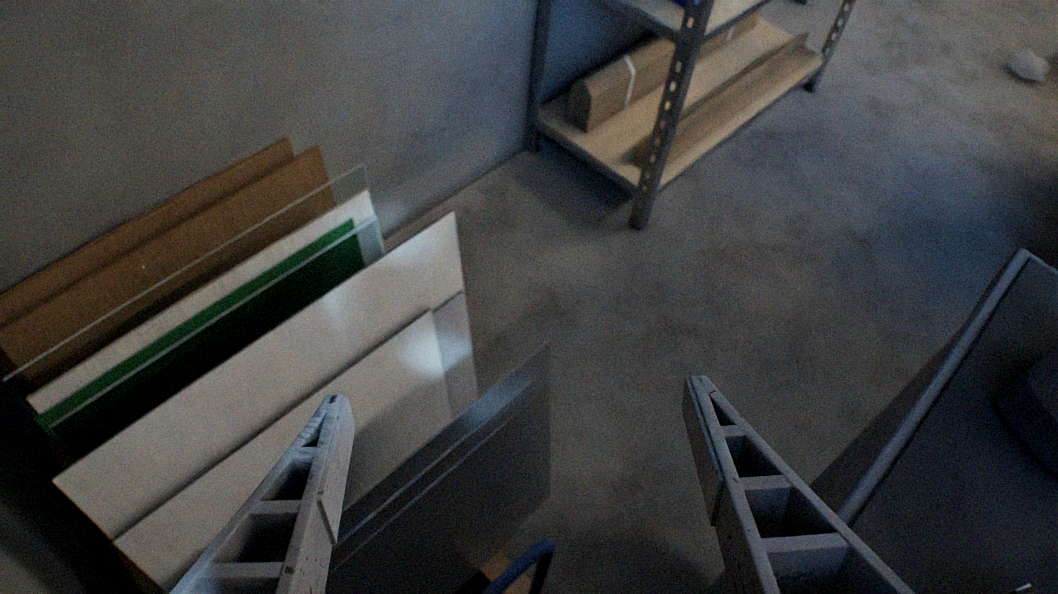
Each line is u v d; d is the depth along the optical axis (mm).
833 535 128
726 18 1440
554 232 1798
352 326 942
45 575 875
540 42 1696
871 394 1576
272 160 1102
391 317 992
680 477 1433
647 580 1307
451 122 1673
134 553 840
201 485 868
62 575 954
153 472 814
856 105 2199
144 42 1012
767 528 146
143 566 862
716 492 144
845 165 2026
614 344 1612
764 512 143
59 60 935
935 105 2236
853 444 806
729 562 140
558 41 1784
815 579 132
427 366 1098
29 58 902
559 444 1460
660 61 1895
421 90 1528
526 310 1652
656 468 1441
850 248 1835
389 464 1162
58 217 1078
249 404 875
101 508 782
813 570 130
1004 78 2369
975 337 536
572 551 1332
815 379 1590
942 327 1701
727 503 140
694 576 1316
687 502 1402
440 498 983
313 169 1154
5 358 950
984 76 2364
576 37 1831
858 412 1546
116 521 808
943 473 462
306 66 1263
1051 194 2026
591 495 1399
